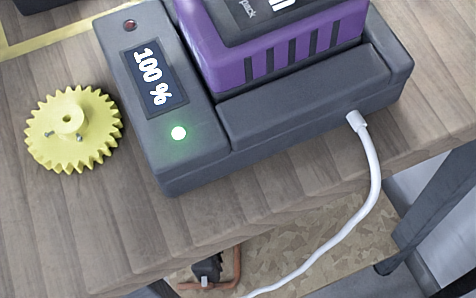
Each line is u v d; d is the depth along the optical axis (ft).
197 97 1.097
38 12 1.434
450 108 1.224
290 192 1.165
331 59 1.112
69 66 1.358
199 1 1.057
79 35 1.400
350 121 1.165
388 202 3.427
